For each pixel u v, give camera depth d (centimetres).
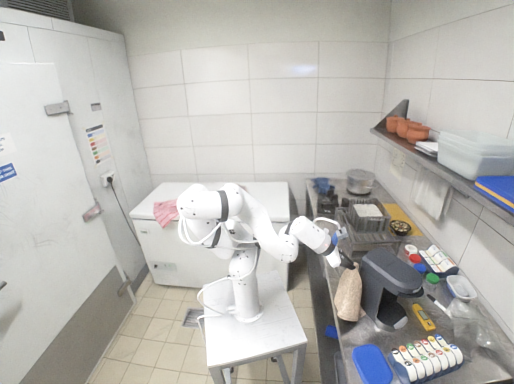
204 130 217.8
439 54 114.1
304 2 168.2
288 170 228.1
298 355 81.9
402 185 165.1
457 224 105.7
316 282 188.1
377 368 67.5
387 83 183.7
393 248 124.7
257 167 229.2
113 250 167.4
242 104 205.6
